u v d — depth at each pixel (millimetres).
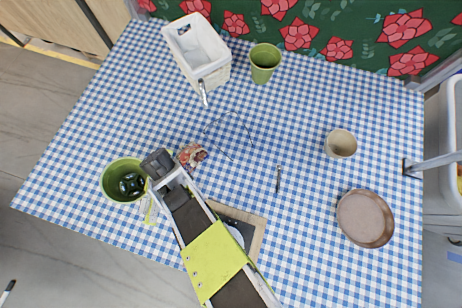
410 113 754
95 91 776
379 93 781
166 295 1189
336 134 679
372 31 673
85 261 1244
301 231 619
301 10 682
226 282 229
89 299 1180
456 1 540
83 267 1233
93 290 1195
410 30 636
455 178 672
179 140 713
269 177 672
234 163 687
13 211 1335
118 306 1170
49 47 1781
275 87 787
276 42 825
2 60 1732
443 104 785
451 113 751
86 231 615
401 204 647
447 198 675
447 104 770
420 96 778
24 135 1510
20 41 1741
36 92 1631
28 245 1270
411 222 630
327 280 577
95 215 630
